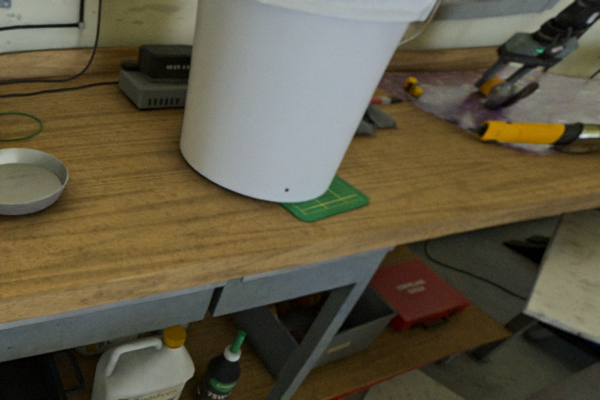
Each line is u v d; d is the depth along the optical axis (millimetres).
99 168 701
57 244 567
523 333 1536
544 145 828
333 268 704
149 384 952
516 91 949
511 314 1610
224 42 539
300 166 587
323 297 1360
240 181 634
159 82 850
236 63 539
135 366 970
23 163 688
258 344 1267
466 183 710
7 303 506
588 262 766
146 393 968
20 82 976
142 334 1349
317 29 457
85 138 776
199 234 583
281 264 587
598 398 812
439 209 645
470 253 1900
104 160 720
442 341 1301
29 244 568
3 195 625
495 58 1254
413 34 1160
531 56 962
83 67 1006
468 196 677
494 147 824
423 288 1399
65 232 585
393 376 1311
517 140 816
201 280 565
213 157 646
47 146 753
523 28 1242
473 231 2032
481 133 837
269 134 567
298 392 1187
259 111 554
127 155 733
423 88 1091
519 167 758
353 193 663
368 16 429
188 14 997
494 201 666
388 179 709
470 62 1240
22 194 627
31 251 558
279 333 1163
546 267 755
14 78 987
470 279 1765
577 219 875
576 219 875
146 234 582
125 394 956
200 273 555
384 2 428
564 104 1004
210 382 1085
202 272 555
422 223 616
